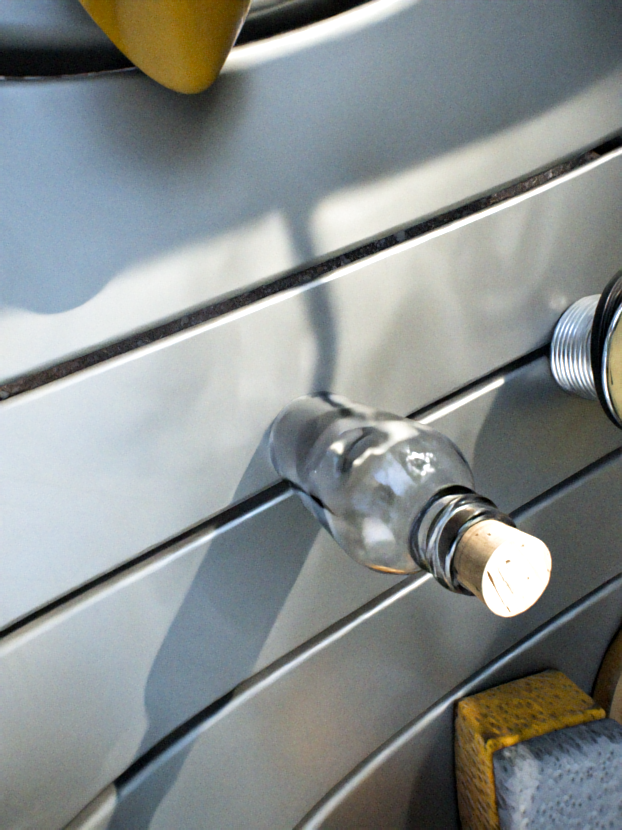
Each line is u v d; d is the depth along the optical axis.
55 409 0.140
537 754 0.202
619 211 0.204
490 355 0.195
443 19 0.161
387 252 0.170
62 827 0.166
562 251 0.198
